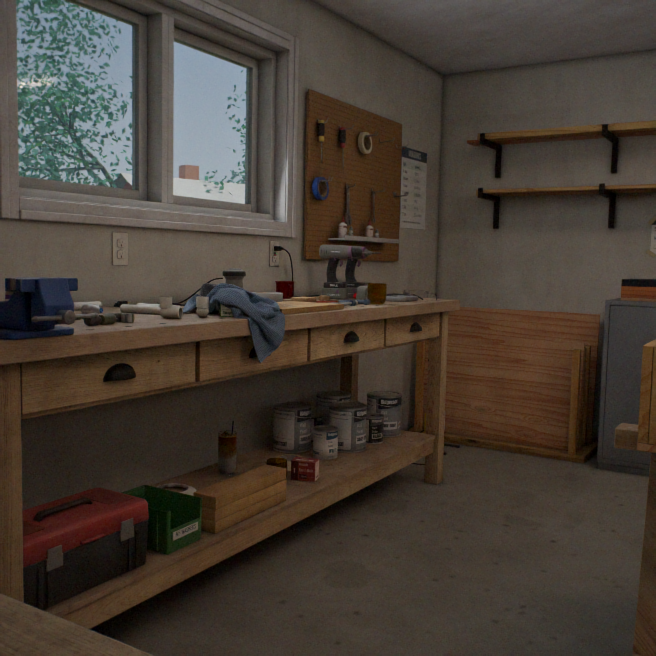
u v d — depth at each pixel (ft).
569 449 13.416
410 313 10.240
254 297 7.575
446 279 16.206
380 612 7.487
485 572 8.513
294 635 6.992
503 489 11.668
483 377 14.497
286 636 6.971
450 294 16.179
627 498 11.348
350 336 9.125
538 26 12.557
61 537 5.771
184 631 7.023
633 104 14.017
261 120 11.261
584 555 9.076
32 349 5.104
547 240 15.014
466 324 15.496
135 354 6.170
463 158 15.834
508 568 8.639
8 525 5.199
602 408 12.848
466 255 15.933
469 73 15.649
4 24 7.066
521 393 14.103
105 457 8.549
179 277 9.406
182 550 6.917
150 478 9.190
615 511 10.733
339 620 7.303
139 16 9.149
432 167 15.773
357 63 12.840
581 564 8.800
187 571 6.956
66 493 8.108
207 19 9.692
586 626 7.288
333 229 12.357
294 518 8.469
